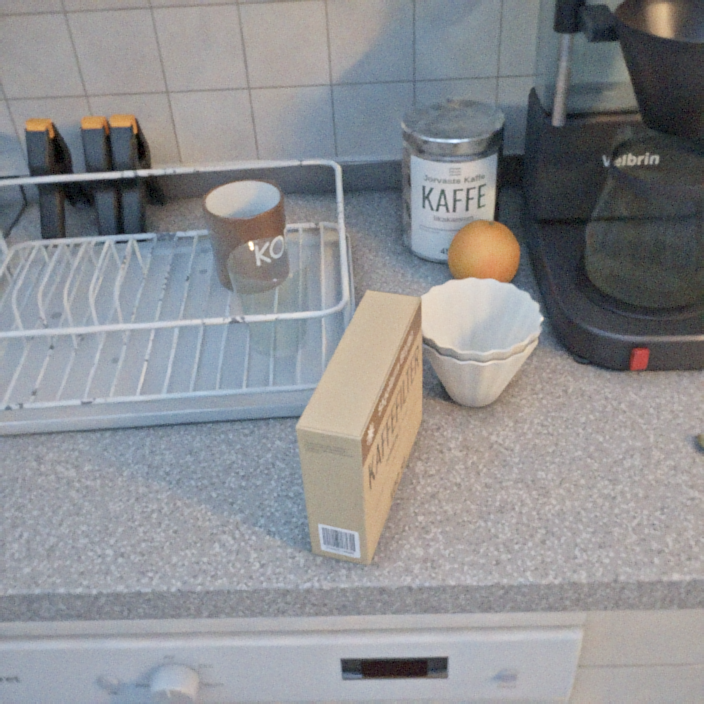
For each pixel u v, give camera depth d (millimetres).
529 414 743
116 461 724
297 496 682
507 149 1055
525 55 981
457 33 966
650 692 775
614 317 775
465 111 902
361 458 552
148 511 677
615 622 706
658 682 764
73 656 689
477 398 735
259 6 950
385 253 965
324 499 590
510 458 703
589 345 775
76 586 623
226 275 846
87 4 950
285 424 749
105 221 996
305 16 956
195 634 682
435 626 667
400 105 1021
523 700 733
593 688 772
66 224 1058
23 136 1052
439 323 756
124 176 915
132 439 744
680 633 715
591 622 706
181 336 854
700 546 623
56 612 637
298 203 1070
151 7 952
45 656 690
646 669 751
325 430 548
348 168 1069
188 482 700
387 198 1068
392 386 607
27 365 829
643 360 755
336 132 1044
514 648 675
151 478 706
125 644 680
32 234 1042
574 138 847
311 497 593
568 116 837
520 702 735
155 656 688
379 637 672
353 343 619
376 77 999
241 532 656
